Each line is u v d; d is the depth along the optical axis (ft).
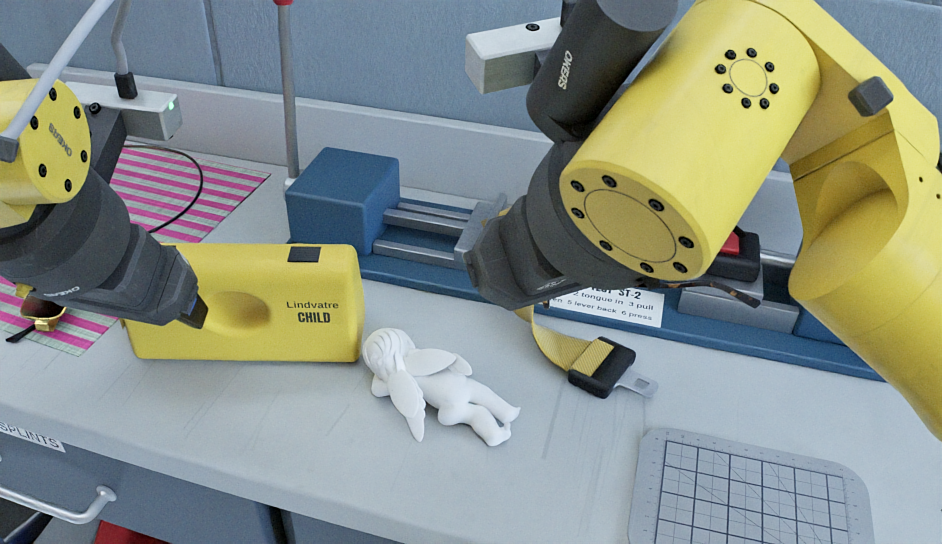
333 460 1.956
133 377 2.168
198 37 2.945
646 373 2.220
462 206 2.898
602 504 1.862
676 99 0.900
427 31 2.671
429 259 2.532
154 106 1.676
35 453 2.330
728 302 2.298
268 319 2.106
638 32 0.906
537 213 1.299
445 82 2.768
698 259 0.904
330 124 2.921
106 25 3.031
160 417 2.053
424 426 2.052
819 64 0.971
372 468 1.939
